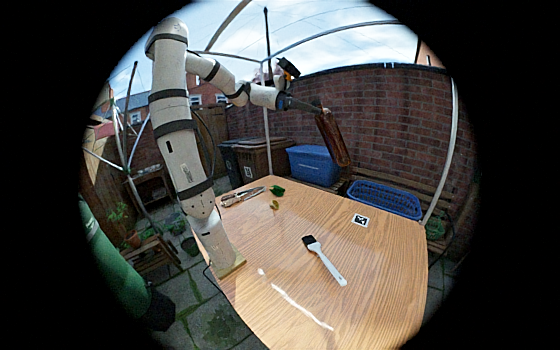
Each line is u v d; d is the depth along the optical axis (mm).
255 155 1350
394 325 156
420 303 170
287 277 379
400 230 473
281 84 333
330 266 354
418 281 238
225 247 377
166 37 99
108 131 582
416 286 227
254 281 369
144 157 1859
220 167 3246
